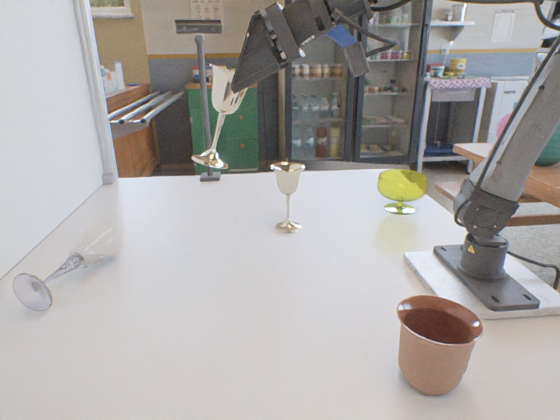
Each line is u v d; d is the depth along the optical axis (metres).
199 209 0.977
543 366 0.477
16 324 0.568
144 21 3.671
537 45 4.090
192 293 0.635
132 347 0.520
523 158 0.541
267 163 4.269
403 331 0.438
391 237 0.814
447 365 0.413
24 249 0.760
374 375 0.468
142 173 3.456
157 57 3.793
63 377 0.473
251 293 0.632
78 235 0.847
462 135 4.113
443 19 3.900
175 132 4.065
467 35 3.988
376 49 0.531
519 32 4.025
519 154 0.540
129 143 3.139
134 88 3.261
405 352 0.439
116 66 3.012
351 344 0.518
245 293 0.632
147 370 0.481
